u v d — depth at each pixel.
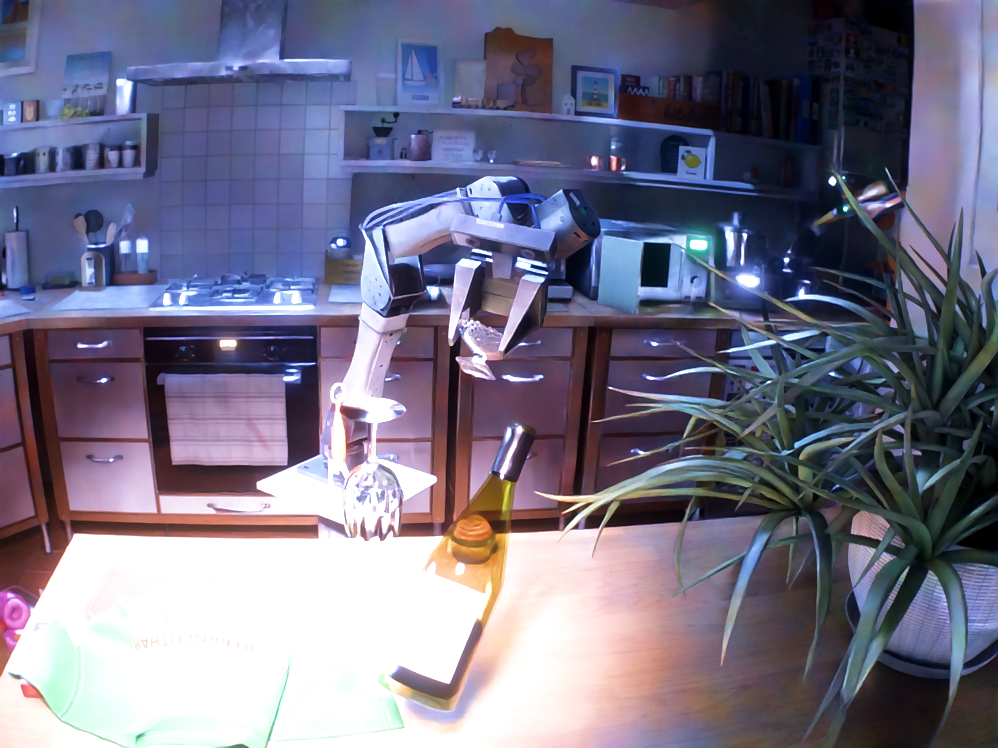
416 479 1.395
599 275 2.845
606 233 2.804
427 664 0.693
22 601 1.949
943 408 0.755
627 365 2.755
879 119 3.021
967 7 0.904
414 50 2.780
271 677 0.768
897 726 0.726
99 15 2.588
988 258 0.955
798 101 3.050
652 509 2.952
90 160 2.583
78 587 0.911
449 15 2.878
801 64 3.195
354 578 1.022
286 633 0.881
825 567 0.699
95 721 0.673
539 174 2.938
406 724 0.750
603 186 3.200
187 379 2.410
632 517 3.208
